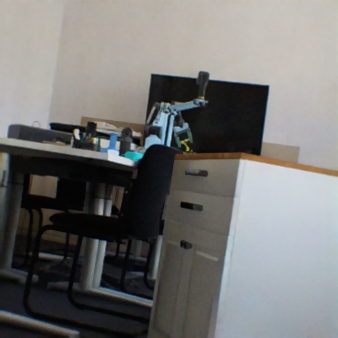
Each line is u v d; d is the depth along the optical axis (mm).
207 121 6910
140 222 3279
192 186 2910
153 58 7609
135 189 3210
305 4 7104
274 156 7067
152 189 3302
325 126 6940
